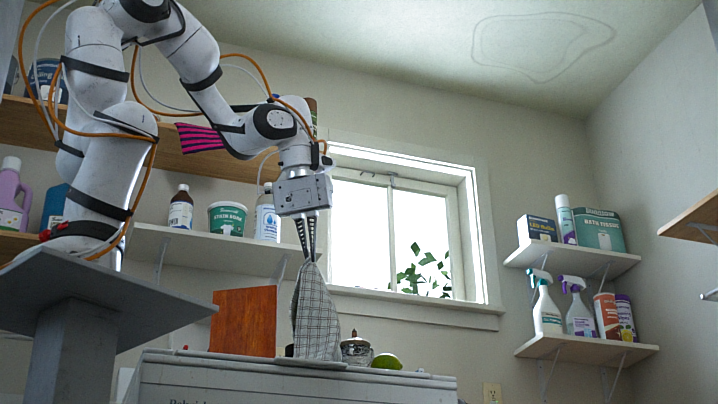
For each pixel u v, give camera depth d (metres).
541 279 2.984
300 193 1.975
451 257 3.210
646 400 2.978
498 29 3.126
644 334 3.043
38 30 2.899
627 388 3.053
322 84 3.226
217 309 1.486
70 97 1.642
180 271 2.664
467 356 2.883
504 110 3.501
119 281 1.365
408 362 2.793
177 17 1.838
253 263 2.668
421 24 3.092
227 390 1.709
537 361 2.968
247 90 3.089
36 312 1.469
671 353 2.893
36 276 1.341
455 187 3.365
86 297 1.418
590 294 3.194
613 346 2.885
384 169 3.246
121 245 1.528
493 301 3.009
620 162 3.342
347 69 3.306
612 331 2.943
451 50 3.224
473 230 3.170
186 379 1.691
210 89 1.975
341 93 3.238
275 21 3.060
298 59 3.243
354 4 2.993
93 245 1.472
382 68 3.309
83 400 1.365
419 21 3.078
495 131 3.427
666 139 3.095
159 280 2.554
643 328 3.053
